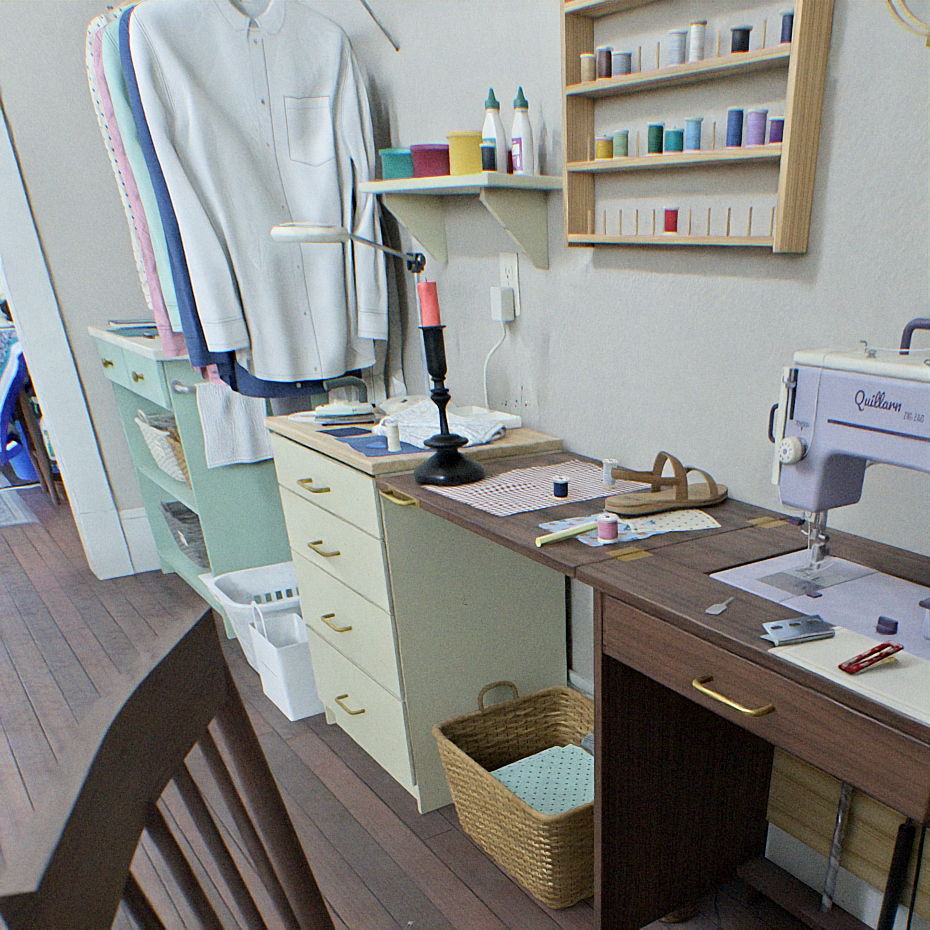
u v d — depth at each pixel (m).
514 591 1.930
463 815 1.933
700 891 1.638
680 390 1.568
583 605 2.030
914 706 0.832
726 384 1.478
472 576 1.848
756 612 1.043
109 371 2.971
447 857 1.893
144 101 1.719
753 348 1.410
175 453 2.857
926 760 0.823
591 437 1.811
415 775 1.984
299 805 2.061
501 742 2.006
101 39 1.866
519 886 1.812
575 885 1.727
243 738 0.759
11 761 2.210
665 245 1.489
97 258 2.979
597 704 1.280
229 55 1.774
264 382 2.108
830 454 1.020
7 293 2.923
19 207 2.790
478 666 1.955
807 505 1.065
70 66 2.742
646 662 1.125
